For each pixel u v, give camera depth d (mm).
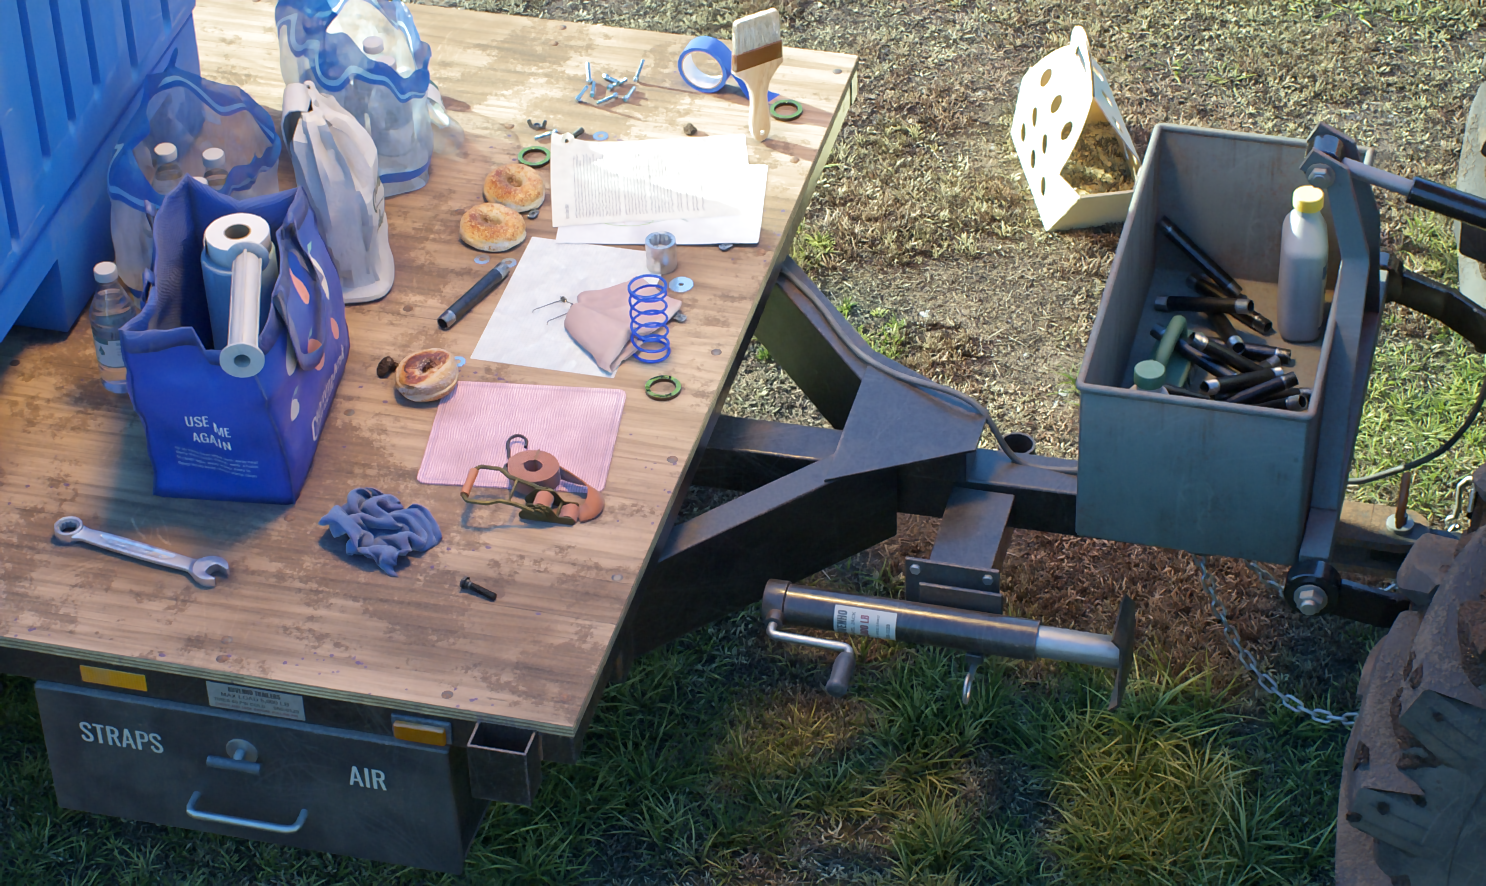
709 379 5170
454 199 5528
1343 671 5507
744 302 5305
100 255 5347
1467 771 4245
